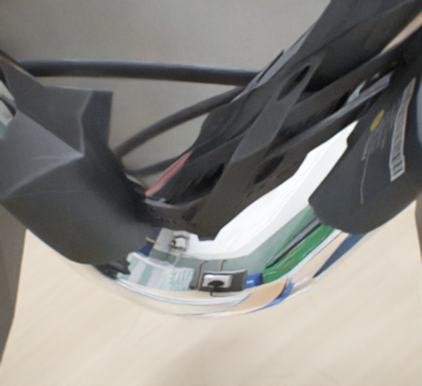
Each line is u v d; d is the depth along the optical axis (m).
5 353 0.360
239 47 0.082
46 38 0.086
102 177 0.090
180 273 0.094
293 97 0.083
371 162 0.088
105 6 0.083
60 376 0.362
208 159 0.087
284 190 0.088
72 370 0.362
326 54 0.081
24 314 0.361
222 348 0.369
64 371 0.362
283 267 0.096
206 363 0.368
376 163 0.088
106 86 0.086
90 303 0.364
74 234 0.096
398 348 0.377
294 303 0.373
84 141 0.088
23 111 0.089
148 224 0.091
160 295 0.098
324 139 0.085
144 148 0.087
